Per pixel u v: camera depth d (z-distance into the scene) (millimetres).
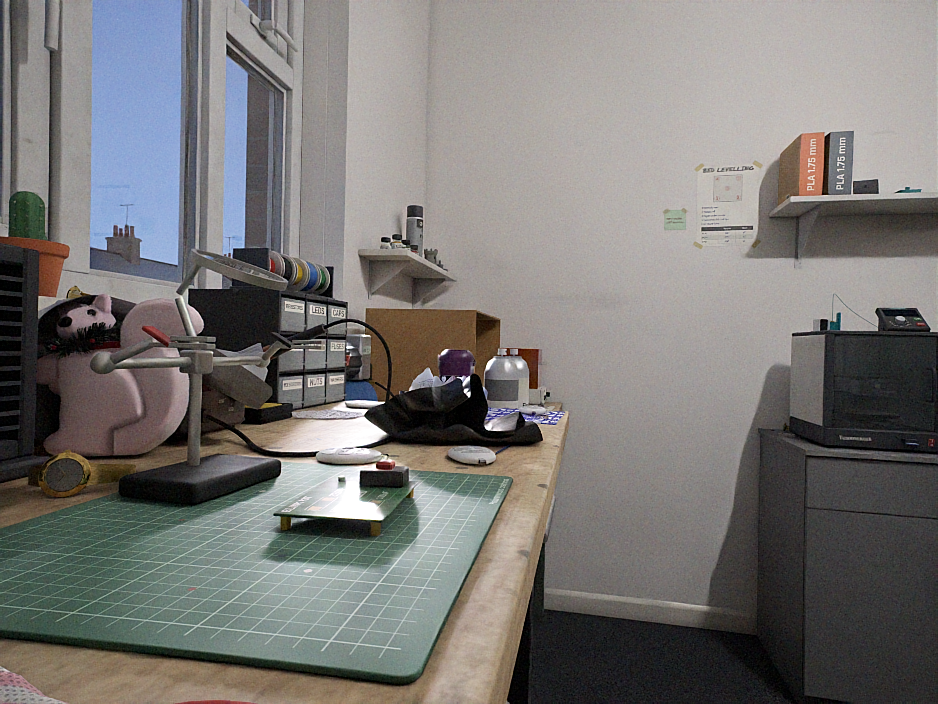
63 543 294
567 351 2292
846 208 2001
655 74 2233
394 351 1555
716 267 2188
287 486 417
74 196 934
